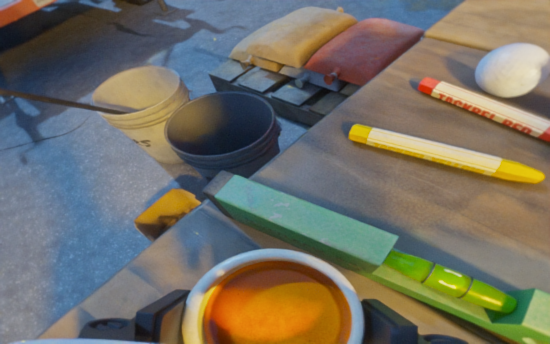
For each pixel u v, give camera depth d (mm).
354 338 91
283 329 108
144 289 166
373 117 215
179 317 100
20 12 1458
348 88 1111
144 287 167
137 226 908
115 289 168
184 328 99
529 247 150
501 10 273
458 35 258
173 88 1128
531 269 144
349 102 227
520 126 185
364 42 1031
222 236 178
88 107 855
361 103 225
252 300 115
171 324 92
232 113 993
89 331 70
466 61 238
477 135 195
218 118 1006
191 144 999
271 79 1265
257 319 111
